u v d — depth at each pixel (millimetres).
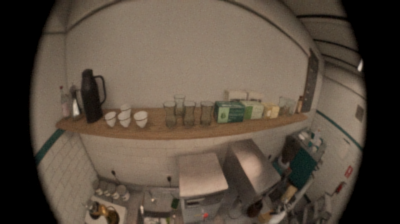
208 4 451
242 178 504
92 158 622
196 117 529
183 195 443
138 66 504
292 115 640
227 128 458
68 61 302
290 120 557
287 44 608
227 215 685
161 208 727
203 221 467
